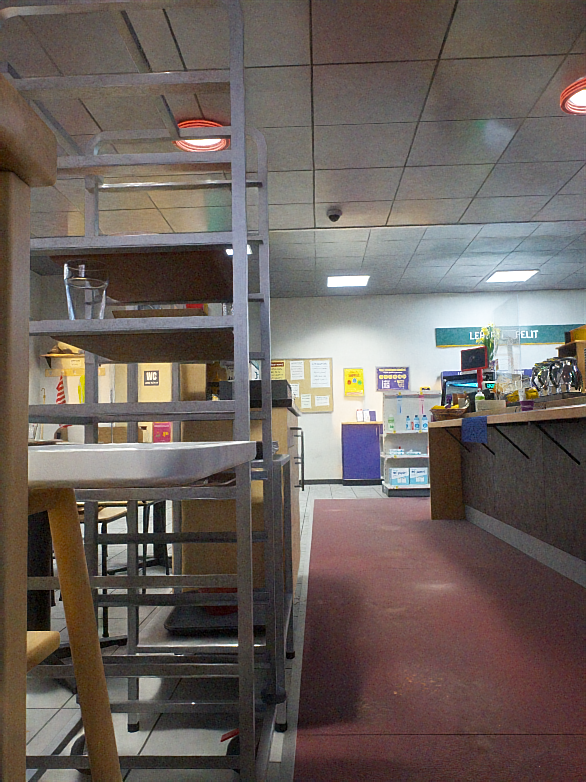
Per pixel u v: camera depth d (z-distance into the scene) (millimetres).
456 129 3684
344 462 9442
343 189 4553
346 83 3178
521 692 1859
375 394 9905
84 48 2849
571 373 3234
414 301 9979
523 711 1733
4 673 243
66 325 1069
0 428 249
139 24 2692
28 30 2716
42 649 657
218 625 1802
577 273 8889
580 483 3045
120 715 1759
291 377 9964
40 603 2138
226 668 1021
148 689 1938
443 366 9893
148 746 1579
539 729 1626
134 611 1678
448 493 5607
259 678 2008
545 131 3731
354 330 9986
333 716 1726
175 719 1728
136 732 1656
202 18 2662
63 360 8330
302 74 3091
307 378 9954
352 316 10002
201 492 1042
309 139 3772
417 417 7793
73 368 8297
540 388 3545
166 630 1802
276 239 7073
